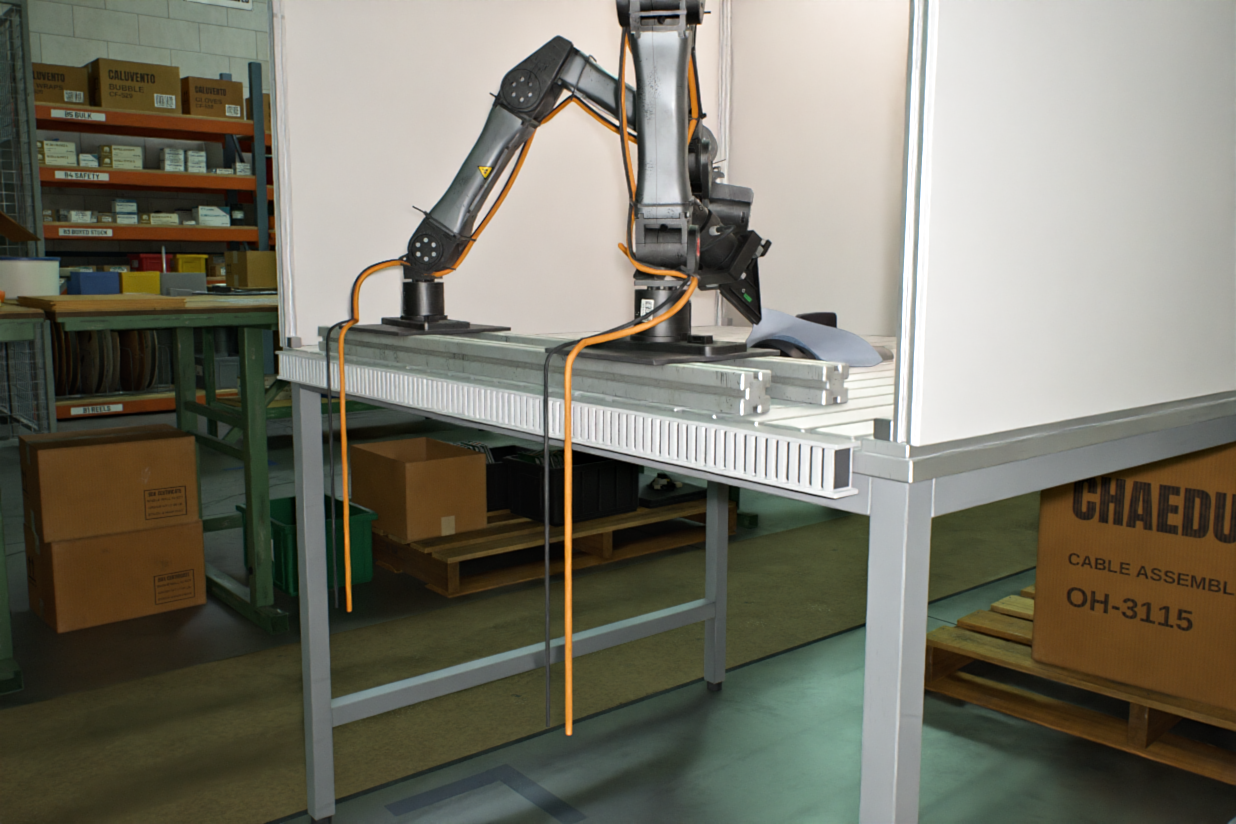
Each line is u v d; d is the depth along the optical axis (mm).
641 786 2054
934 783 2070
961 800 2005
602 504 3677
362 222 1868
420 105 1915
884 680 900
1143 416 1102
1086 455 1052
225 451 3060
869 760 920
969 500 927
